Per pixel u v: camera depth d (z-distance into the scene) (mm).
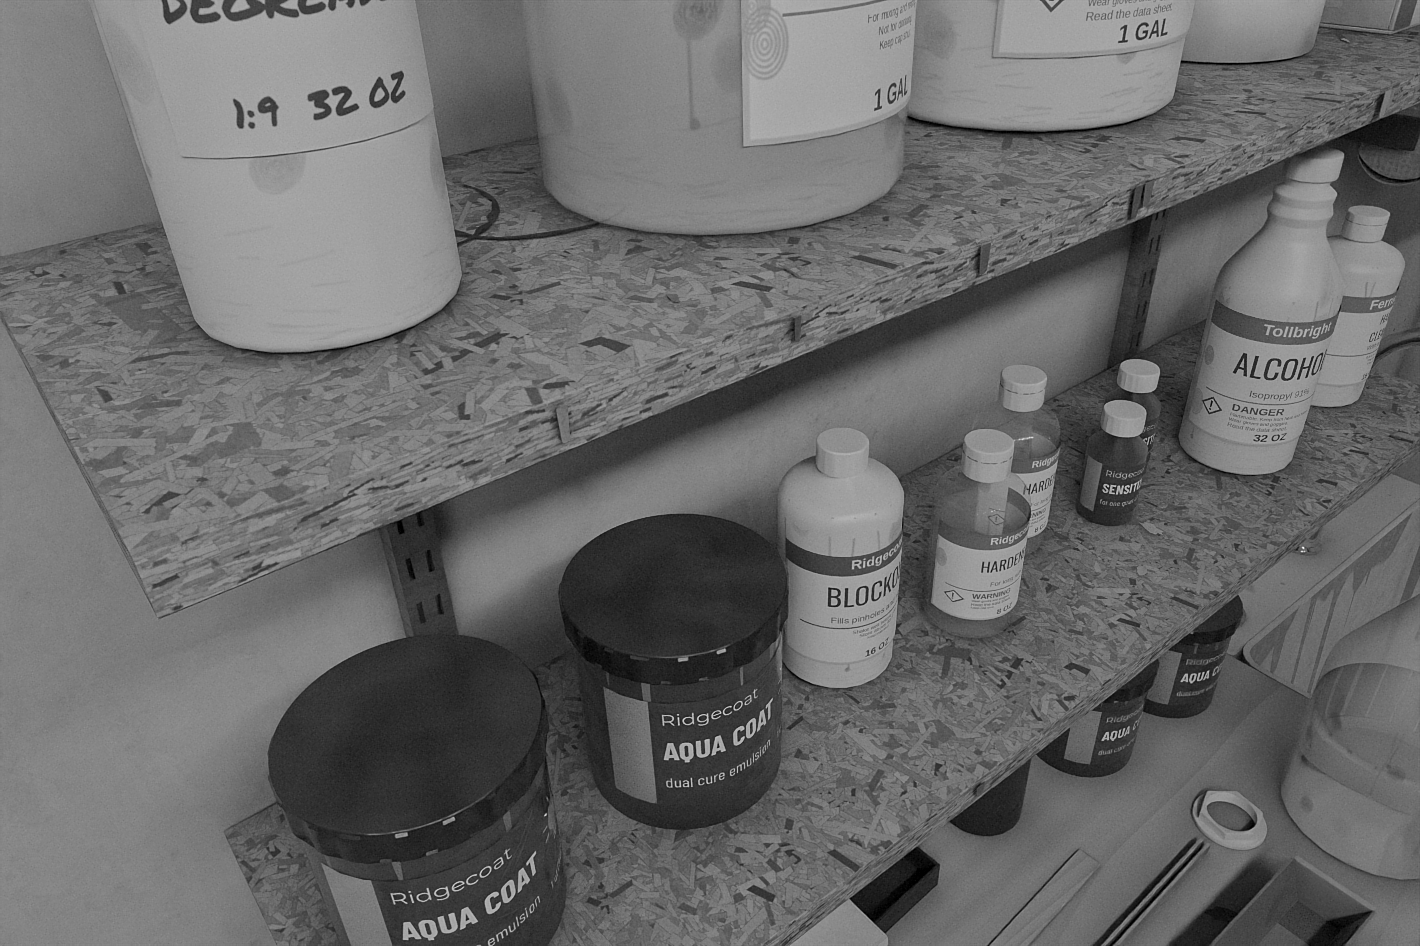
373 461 268
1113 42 472
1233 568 738
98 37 408
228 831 576
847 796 581
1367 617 1575
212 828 591
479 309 345
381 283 316
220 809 589
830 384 771
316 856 445
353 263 309
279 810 587
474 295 355
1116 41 472
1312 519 783
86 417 293
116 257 398
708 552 561
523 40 515
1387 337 1274
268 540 256
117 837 556
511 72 518
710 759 539
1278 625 1332
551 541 662
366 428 282
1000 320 875
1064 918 952
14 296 369
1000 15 469
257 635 558
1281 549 762
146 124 289
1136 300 974
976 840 1025
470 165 484
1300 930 929
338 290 310
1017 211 409
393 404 293
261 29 269
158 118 284
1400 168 1079
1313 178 727
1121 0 462
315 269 305
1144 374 796
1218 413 816
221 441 279
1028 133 500
